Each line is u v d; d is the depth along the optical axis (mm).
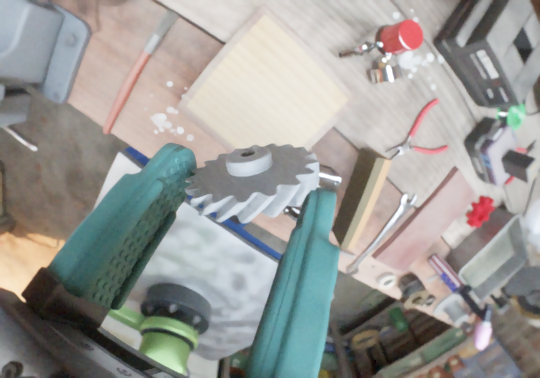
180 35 220
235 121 259
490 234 350
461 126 286
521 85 185
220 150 290
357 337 1743
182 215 349
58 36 185
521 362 862
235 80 237
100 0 163
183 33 219
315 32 228
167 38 220
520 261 415
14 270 1631
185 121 269
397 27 160
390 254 384
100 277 54
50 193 1237
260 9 202
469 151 296
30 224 1353
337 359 1827
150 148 281
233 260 398
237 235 384
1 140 1012
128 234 61
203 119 255
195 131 276
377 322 1786
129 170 308
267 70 234
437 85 258
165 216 87
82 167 1174
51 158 1122
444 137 294
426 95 265
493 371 849
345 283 1765
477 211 348
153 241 80
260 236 1474
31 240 1431
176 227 359
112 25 202
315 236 65
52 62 198
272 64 232
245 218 69
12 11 123
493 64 182
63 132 1058
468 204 349
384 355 1769
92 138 1099
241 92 244
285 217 342
